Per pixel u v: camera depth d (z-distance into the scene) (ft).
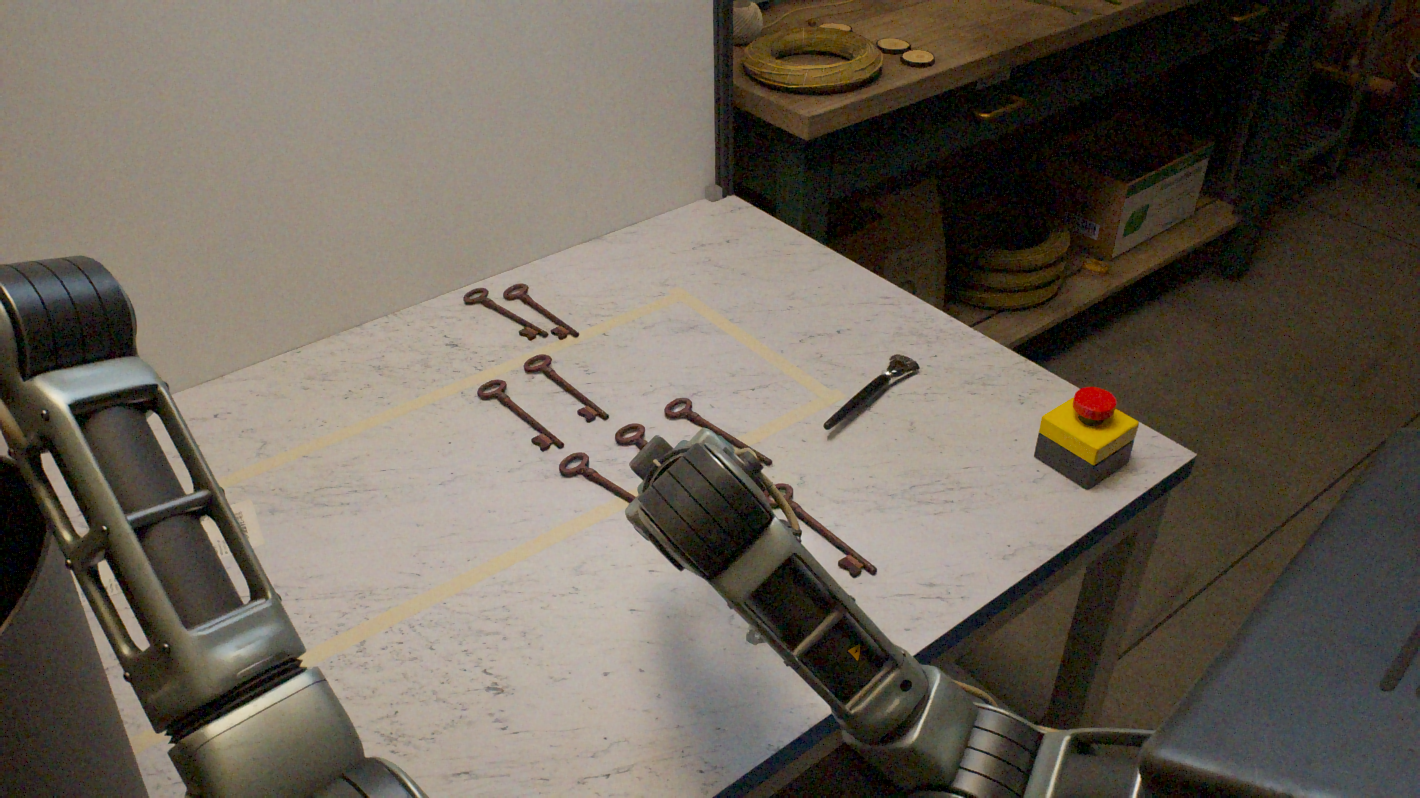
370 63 3.948
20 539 2.355
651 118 4.855
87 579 1.725
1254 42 8.885
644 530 2.254
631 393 4.042
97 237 3.650
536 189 4.653
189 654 1.643
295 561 3.377
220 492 1.797
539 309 4.467
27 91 3.328
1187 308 9.082
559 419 3.924
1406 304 9.090
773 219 5.101
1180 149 9.042
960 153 9.399
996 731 2.559
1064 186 8.661
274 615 1.762
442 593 3.264
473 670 3.035
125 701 2.966
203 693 1.637
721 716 2.904
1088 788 2.376
